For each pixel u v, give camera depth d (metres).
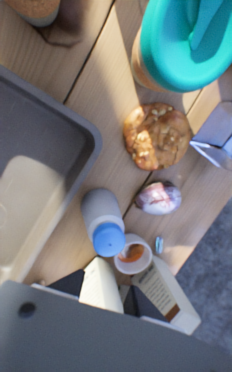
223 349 1.923
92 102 0.282
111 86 0.280
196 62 0.186
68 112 0.230
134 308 0.123
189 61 0.185
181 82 0.185
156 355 0.078
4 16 0.239
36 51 0.252
